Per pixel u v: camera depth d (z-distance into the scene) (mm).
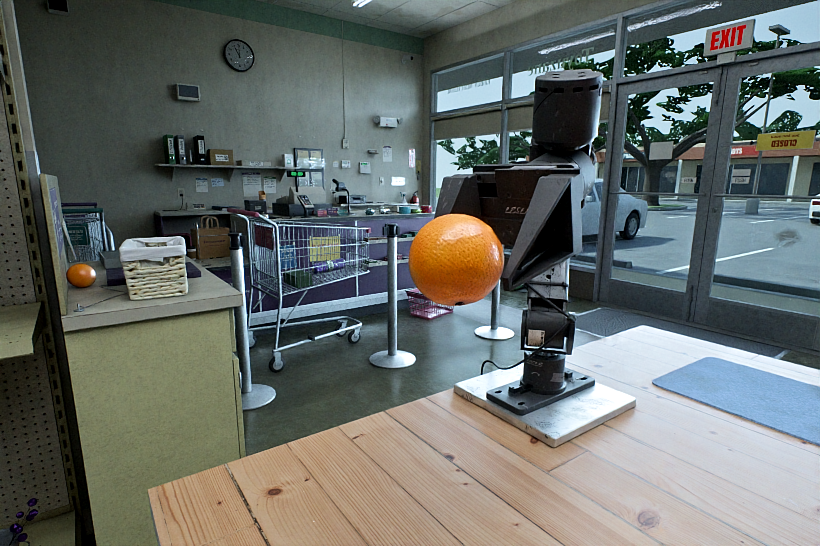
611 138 4423
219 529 469
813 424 673
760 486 540
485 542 454
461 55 5925
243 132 5304
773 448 618
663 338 1052
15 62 1296
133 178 4754
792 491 531
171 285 1265
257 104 5342
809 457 598
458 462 583
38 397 1404
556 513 494
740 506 506
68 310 1135
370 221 4083
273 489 531
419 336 3682
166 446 1277
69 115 4369
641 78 4128
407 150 6651
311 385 2789
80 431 1150
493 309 3692
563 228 372
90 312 1119
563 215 368
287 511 495
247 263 3497
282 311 3730
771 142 3398
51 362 1412
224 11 4982
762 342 3580
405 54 6367
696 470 569
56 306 1444
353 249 4030
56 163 4373
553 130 430
